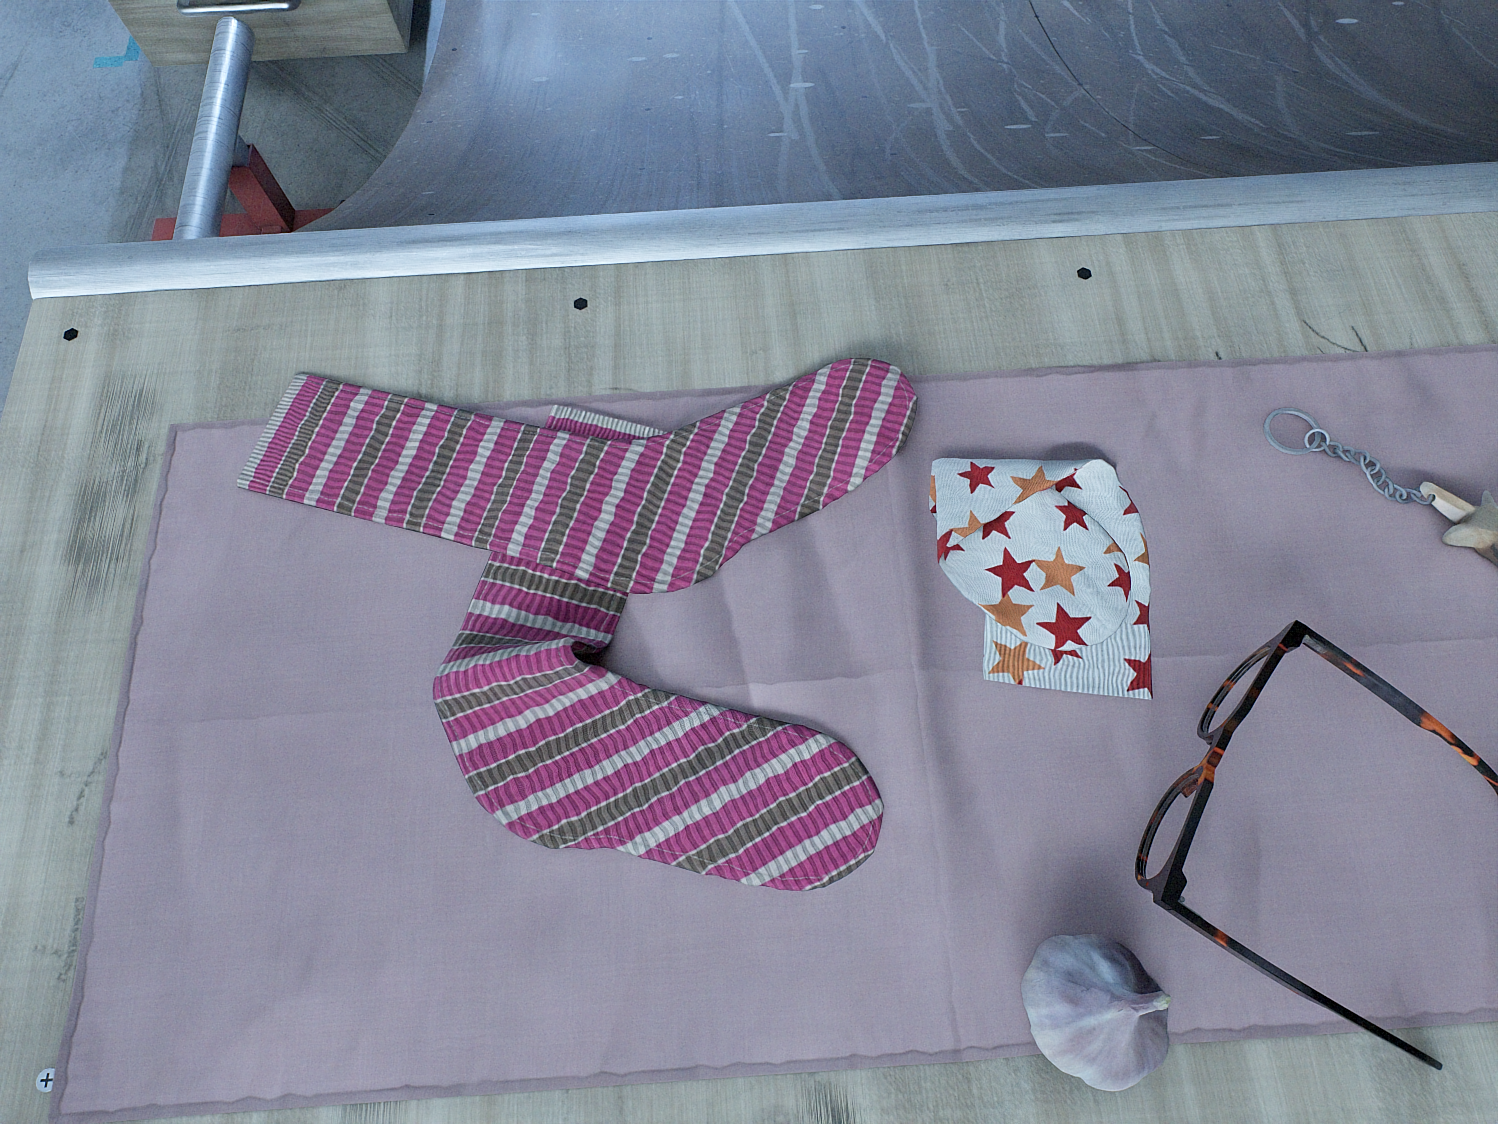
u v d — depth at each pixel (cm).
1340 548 47.3
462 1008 40.0
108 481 49.8
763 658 45.6
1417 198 55.3
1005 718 44.3
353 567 47.7
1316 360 51.5
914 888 41.3
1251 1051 39.1
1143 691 44.5
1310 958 40.3
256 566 47.7
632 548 46.9
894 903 41.3
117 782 43.8
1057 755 43.7
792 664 45.4
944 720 43.9
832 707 44.6
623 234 54.8
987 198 55.6
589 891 41.7
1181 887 37.0
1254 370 51.3
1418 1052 37.1
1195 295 53.3
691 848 41.9
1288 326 52.5
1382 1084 38.6
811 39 137.9
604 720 44.1
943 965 40.1
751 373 51.8
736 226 54.9
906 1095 38.7
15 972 40.9
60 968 40.9
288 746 44.3
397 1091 38.9
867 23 140.4
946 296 53.5
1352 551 47.3
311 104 154.6
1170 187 55.7
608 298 53.8
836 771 43.1
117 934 41.3
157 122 153.5
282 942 41.1
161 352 52.8
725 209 55.9
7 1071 39.5
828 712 44.6
